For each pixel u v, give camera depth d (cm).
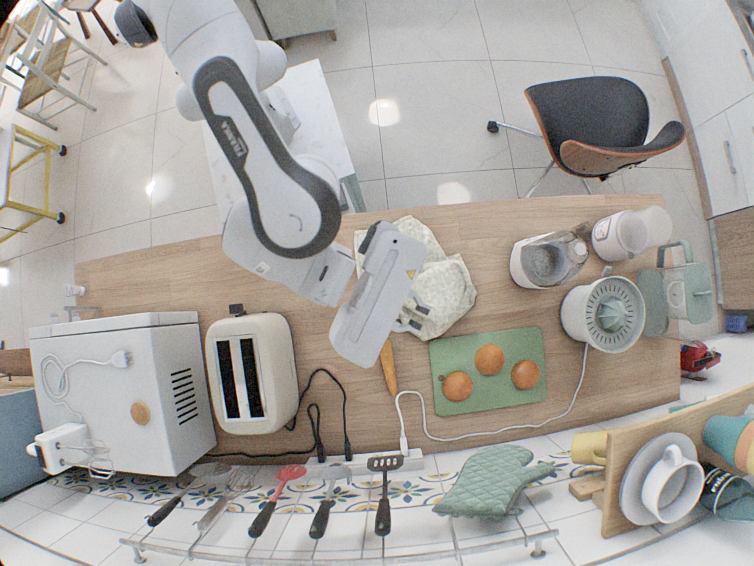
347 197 177.7
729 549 35.5
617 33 195.3
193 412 94.3
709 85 155.6
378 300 62.6
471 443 105.9
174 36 39.4
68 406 79.2
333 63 194.4
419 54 194.5
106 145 193.8
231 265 107.0
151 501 77.0
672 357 106.3
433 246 103.8
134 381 79.4
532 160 193.2
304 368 106.4
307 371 106.4
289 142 111.1
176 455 81.4
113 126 194.1
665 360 106.3
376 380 106.3
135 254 107.1
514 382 104.3
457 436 106.0
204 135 111.8
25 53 113.3
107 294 106.8
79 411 79.2
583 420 106.0
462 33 194.9
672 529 46.3
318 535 56.2
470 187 192.9
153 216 192.7
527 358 105.6
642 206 107.3
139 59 195.1
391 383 103.7
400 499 79.6
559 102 146.6
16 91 195.6
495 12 195.3
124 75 194.9
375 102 193.9
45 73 149.7
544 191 192.9
